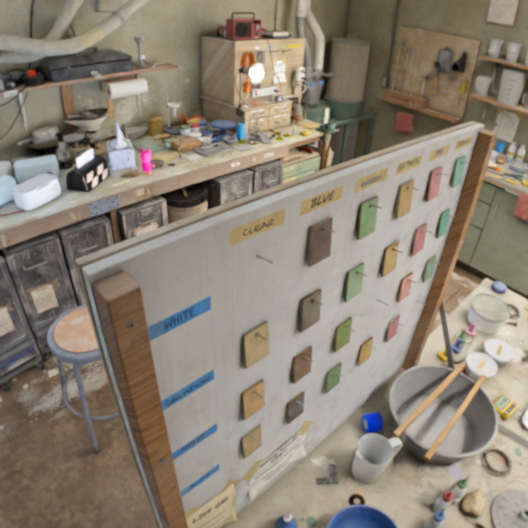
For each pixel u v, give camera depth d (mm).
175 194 2632
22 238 1947
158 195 2497
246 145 2849
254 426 830
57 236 2063
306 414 1003
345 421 1271
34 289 2114
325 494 1072
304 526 998
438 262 1193
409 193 816
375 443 1116
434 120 3689
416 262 1054
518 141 3194
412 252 974
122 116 2859
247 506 1036
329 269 743
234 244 537
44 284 2142
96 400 2172
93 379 2287
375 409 1311
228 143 2836
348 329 910
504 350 1479
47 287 2159
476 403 1252
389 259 892
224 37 2901
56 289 2205
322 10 3655
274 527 993
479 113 3352
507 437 1221
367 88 4079
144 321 435
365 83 4073
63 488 1749
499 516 999
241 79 2915
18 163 2228
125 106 2838
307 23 3437
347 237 736
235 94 2943
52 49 2055
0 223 1877
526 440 1183
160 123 2914
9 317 2020
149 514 1695
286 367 804
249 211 529
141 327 436
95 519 1650
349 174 650
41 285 2132
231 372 673
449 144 874
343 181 647
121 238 2451
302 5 3220
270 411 849
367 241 799
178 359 564
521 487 1077
